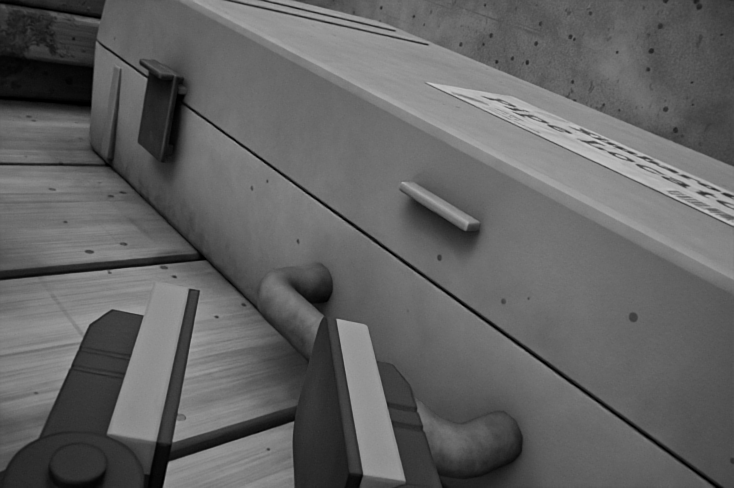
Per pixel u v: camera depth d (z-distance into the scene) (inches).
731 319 8.62
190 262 17.08
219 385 13.02
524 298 10.59
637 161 14.58
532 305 10.49
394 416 3.84
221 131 16.30
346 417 3.41
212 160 16.58
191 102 17.09
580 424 9.96
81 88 25.53
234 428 12.25
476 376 11.28
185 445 11.55
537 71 29.55
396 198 12.43
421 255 11.98
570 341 10.05
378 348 12.93
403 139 12.39
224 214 16.42
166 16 18.09
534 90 21.60
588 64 27.97
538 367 10.39
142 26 18.91
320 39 17.43
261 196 15.24
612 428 9.60
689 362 8.93
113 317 3.90
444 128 11.90
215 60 16.48
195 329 14.48
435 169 11.87
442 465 9.92
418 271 12.05
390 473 3.14
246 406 12.70
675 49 25.63
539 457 10.53
